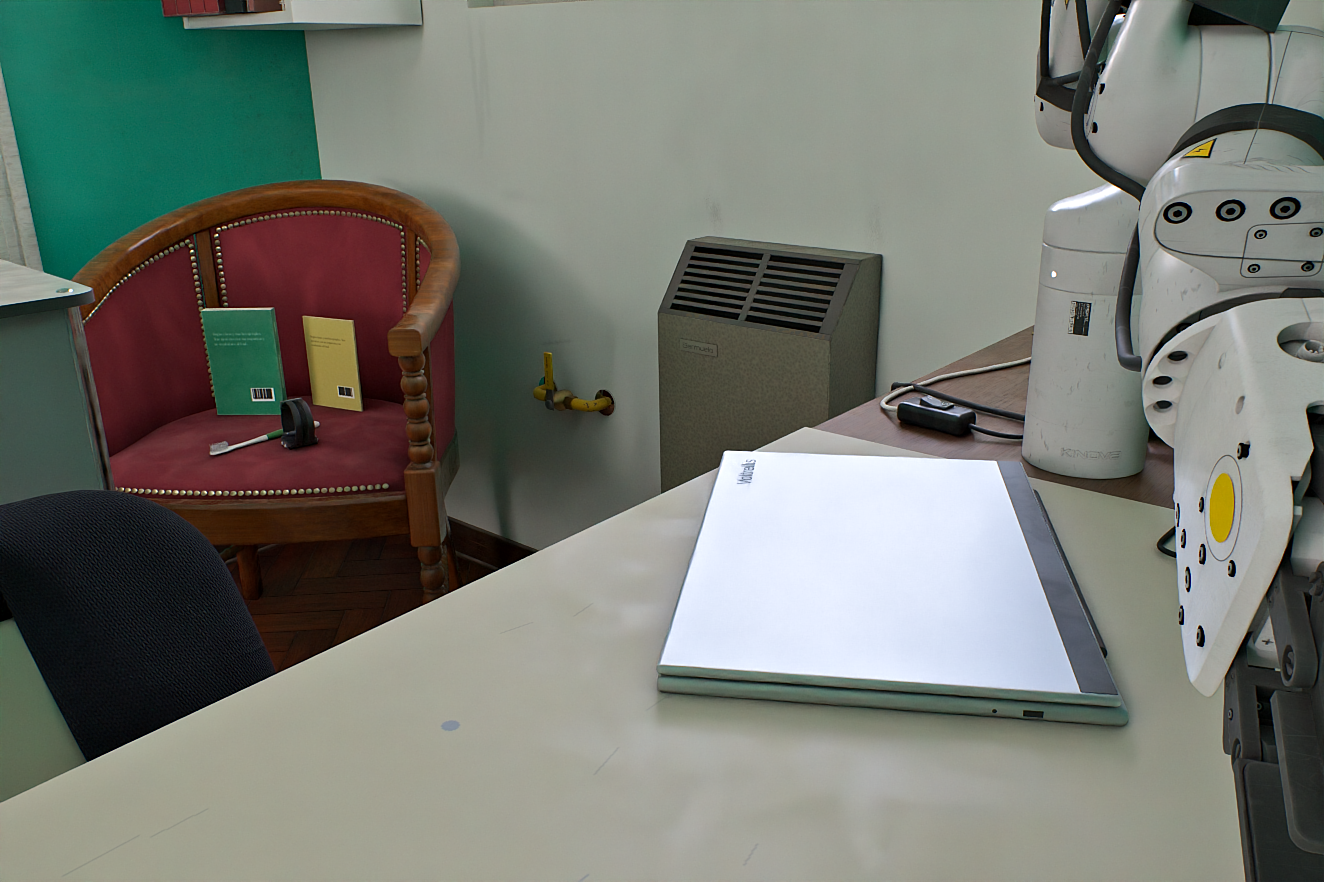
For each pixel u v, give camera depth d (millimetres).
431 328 1638
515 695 557
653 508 786
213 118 2208
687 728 527
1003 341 1236
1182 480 371
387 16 2009
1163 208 347
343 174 2364
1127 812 464
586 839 453
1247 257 353
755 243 1680
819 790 481
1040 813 464
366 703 553
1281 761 273
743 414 1645
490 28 1963
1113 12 506
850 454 886
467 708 547
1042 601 608
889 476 792
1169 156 455
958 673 539
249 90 2253
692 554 675
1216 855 439
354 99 2271
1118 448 825
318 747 518
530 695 557
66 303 835
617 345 1967
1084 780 485
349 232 2054
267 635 2114
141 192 2129
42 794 488
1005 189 1434
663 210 1815
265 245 2056
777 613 600
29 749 617
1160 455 880
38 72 1951
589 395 2049
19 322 832
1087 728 522
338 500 1644
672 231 1815
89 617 637
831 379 1532
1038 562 654
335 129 2340
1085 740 513
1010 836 451
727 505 746
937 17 1432
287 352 2098
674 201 1795
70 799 485
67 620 629
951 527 705
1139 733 517
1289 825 263
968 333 1521
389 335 1566
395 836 457
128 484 1690
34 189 1984
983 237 1470
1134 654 585
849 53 1525
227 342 1882
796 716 535
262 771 501
